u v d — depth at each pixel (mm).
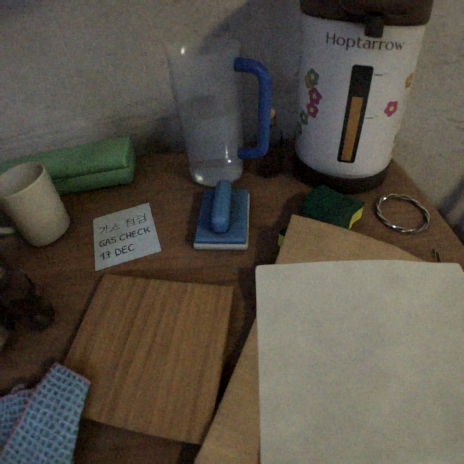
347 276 295
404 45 273
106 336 276
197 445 216
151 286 315
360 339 258
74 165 440
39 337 292
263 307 289
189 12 407
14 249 391
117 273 349
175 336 273
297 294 293
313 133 382
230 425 215
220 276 335
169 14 406
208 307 293
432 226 360
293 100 522
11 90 449
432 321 262
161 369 251
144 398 233
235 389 237
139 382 243
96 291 315
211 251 362
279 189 435
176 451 214
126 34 418
